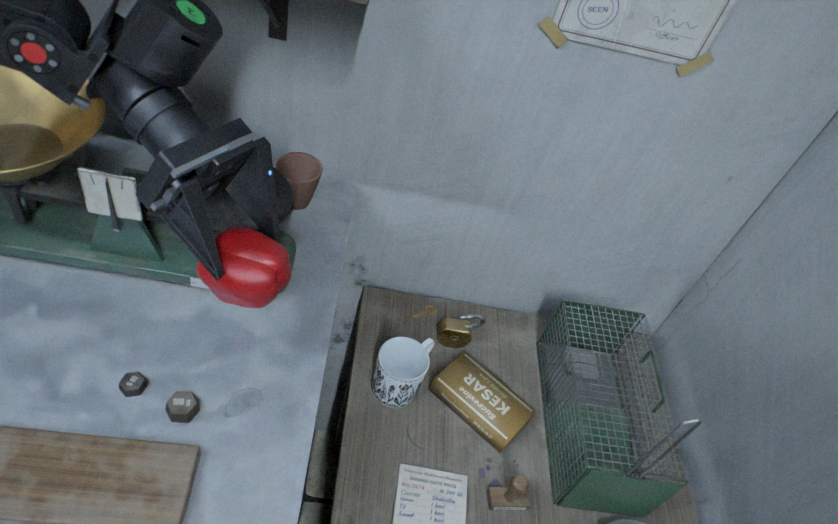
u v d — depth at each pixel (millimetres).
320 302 819
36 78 505
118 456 617
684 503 992
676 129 896
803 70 820
